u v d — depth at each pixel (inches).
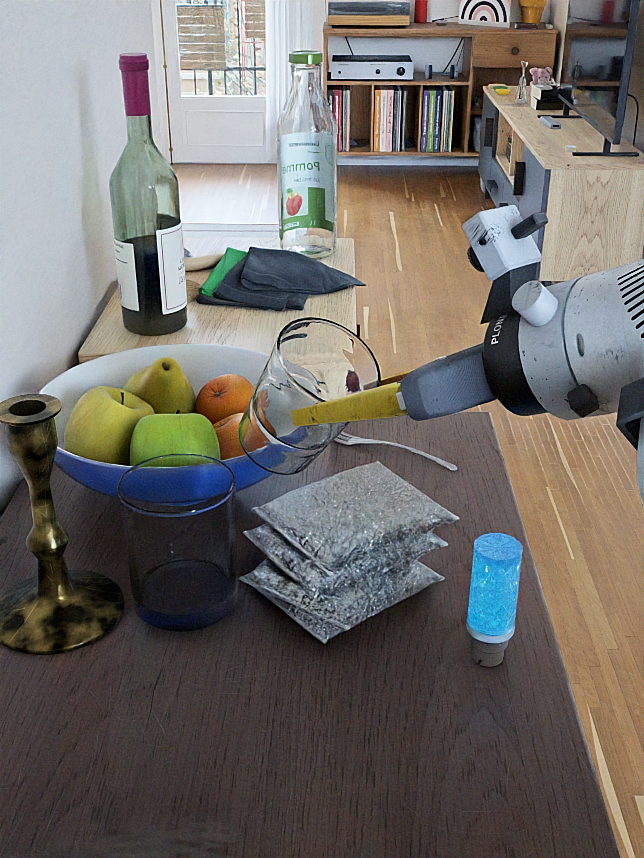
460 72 218.24
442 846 21.79
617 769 67.32
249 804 22.80
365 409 22.87
